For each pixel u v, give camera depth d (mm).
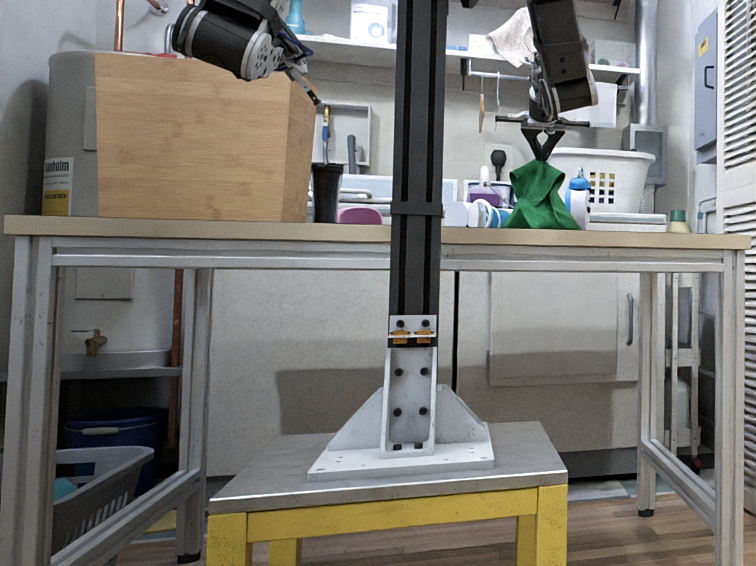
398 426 941
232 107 1381
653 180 3244
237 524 761
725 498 1481
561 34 1102
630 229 2556
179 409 2761
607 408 2502
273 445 991
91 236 1161
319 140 2950
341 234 1268
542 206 1481
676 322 2638
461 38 3153
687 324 3428
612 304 2490
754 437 2179
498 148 3177
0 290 2205
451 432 968
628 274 2516
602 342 2473
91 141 2203
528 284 2402
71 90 2225
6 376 2102
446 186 2944
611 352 2481
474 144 3152
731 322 1513
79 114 2218
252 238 1225
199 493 1814
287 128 1403
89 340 2124
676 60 3468
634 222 2560
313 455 938
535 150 1474
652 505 2176
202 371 1826
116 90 1335
